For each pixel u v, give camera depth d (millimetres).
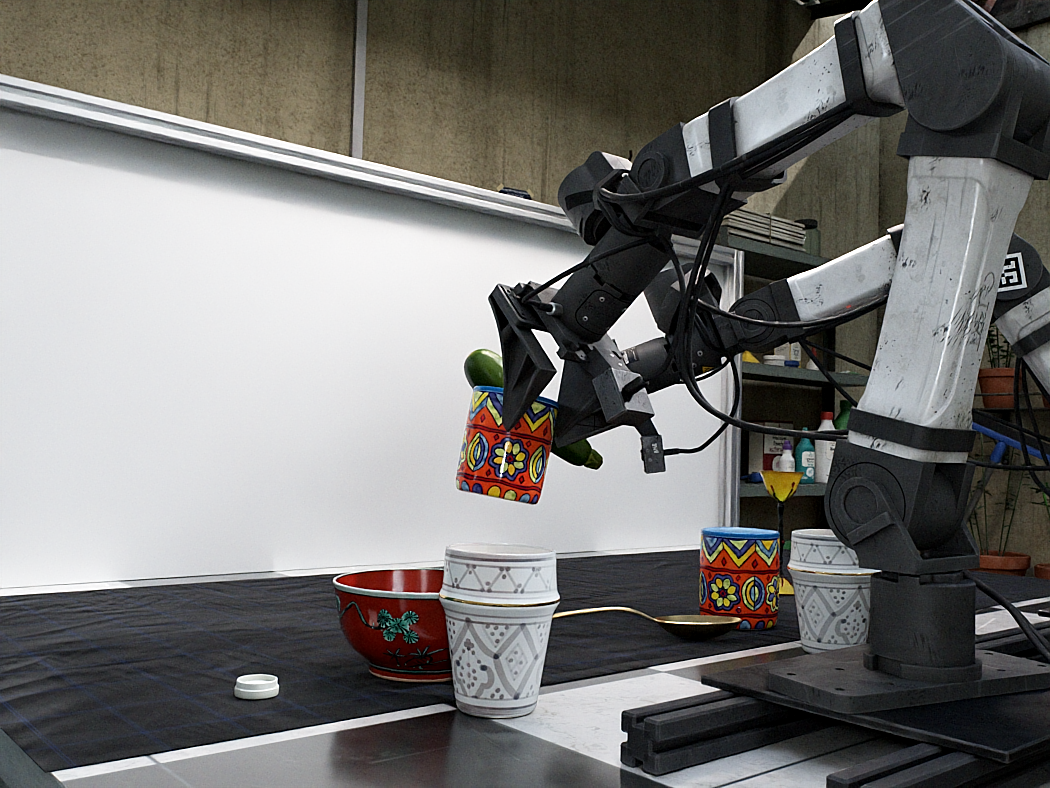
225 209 1324
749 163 679
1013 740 511
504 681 651
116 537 1226
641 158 790
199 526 1294
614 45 2735
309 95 2160
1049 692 620
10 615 972
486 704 653
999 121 575
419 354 1521
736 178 730
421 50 2342
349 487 1438
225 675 751
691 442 1926
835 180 3372
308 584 1240
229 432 1323
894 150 3494
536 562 656
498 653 649
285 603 1091
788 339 1049
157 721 625
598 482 1762
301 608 1061
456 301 1568
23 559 1158
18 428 1157
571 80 2635
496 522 1612
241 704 670
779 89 710
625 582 1345
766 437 2943
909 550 596
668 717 559
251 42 2079
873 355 3496
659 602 1176
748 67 3095
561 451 1117
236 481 1328
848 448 641
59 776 522
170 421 1272
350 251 1446
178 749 573
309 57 2162
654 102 2830
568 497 1715
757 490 2583
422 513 1519
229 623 963
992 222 597
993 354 3179
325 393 1416
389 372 1485
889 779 462
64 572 1187
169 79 1971
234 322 1330
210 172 1312
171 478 1272
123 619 968
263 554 1351
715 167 682
